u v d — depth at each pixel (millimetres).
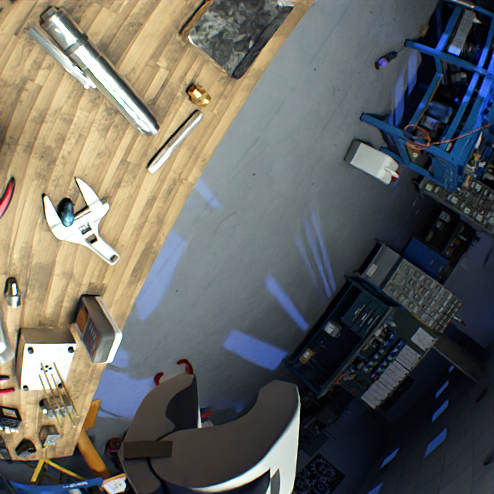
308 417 6884
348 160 2663
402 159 2868
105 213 513
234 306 2847
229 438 128
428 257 6460
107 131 433
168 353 2537
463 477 2171
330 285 4434
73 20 277
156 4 354
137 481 93
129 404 2576
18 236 409
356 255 4513
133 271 633
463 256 6510
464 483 2000
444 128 4163
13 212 384
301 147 2212
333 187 2872
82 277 546
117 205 522
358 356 4655
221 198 1958
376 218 4247
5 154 331
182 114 509
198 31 427
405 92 2848
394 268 4764
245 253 2485
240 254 2446
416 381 9331
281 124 1938
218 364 3362
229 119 584
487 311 5955
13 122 317
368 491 4909
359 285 4468
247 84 561
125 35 358
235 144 1780
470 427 3333
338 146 2539
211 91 519
